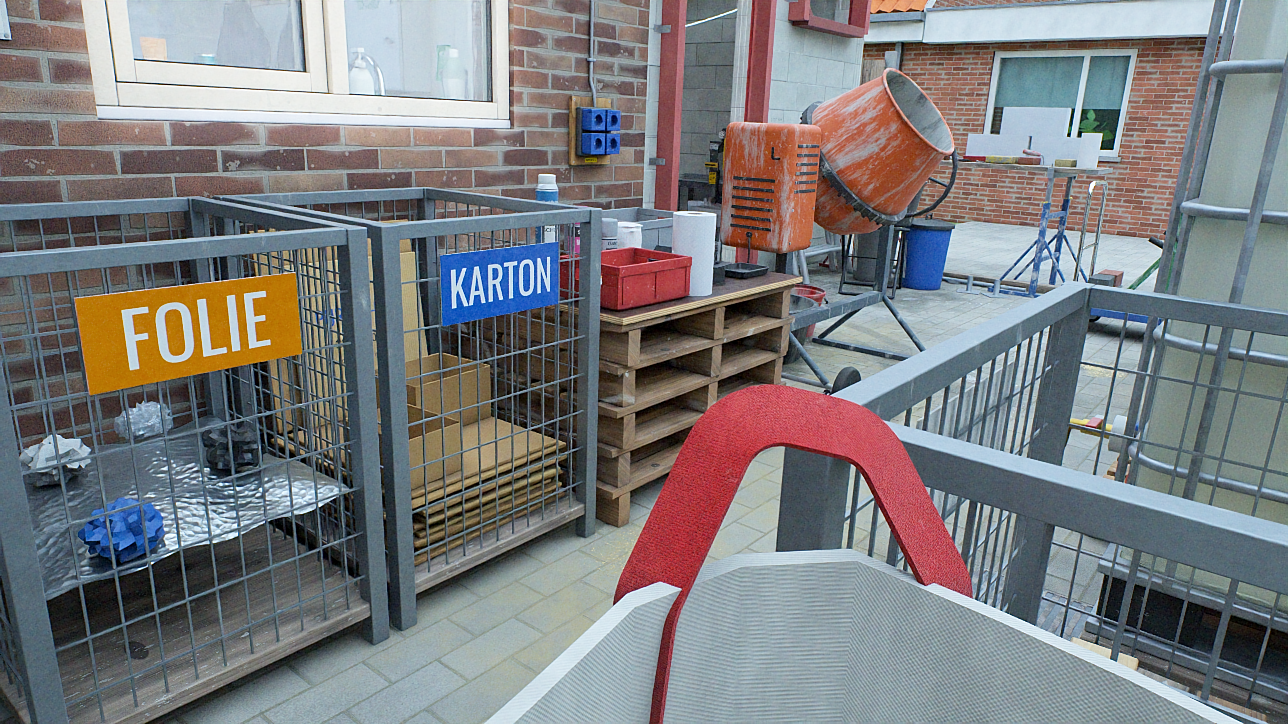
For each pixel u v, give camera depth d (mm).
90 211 1769
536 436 2204
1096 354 4371
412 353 2415
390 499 1734
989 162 5873
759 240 3072
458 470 1967
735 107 5829
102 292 1876
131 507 1334
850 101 3327
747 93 5745
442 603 1922
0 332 1701
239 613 1682
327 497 1612
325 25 2184
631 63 3062
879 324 4860
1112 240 9355
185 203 1912
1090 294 1212
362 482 1656
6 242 1721
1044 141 5982
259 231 2058
